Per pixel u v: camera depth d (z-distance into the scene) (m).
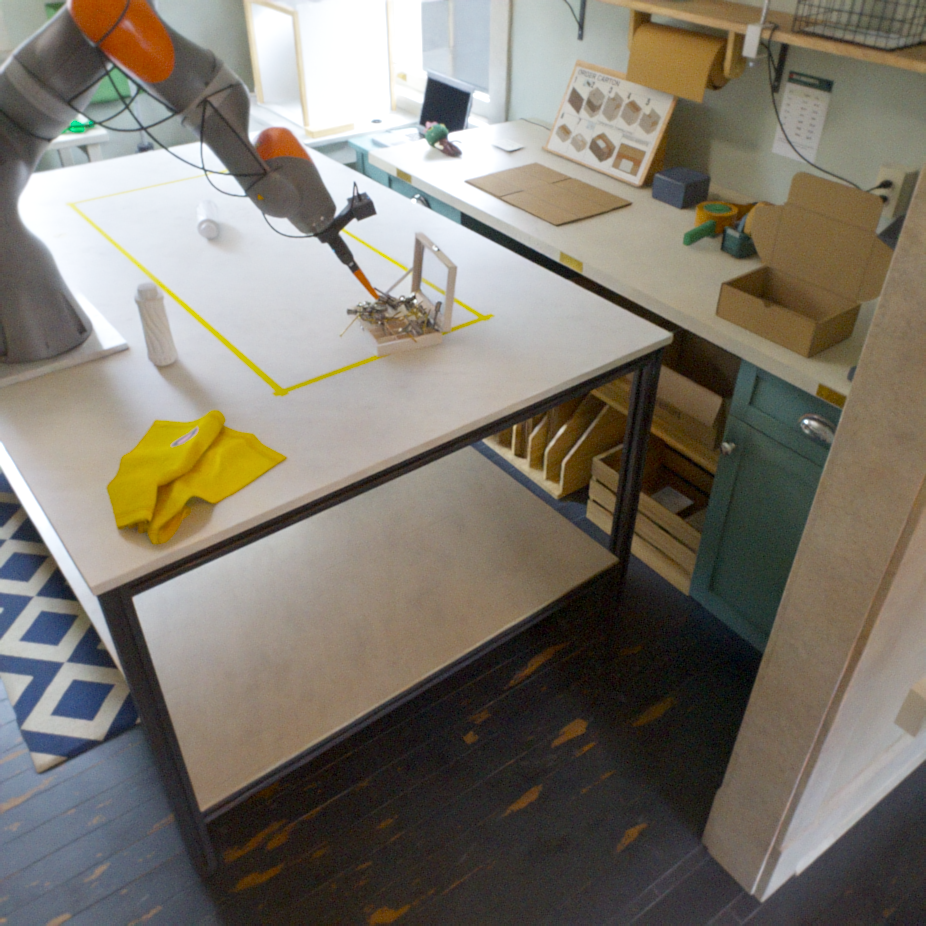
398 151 2.904
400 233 2.388
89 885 1.862
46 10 3.785
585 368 1.828
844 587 1.346
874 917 1.822
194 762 1.832
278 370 1.812
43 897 1.842
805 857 1.902
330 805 2.012
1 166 1.612
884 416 1.183
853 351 1.868
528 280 2.161
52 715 2.198
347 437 1.624
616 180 2.698
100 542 1.390
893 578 1.273
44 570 2.607
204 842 1.811
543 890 1.859
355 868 1.895
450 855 1.919
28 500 2.508
